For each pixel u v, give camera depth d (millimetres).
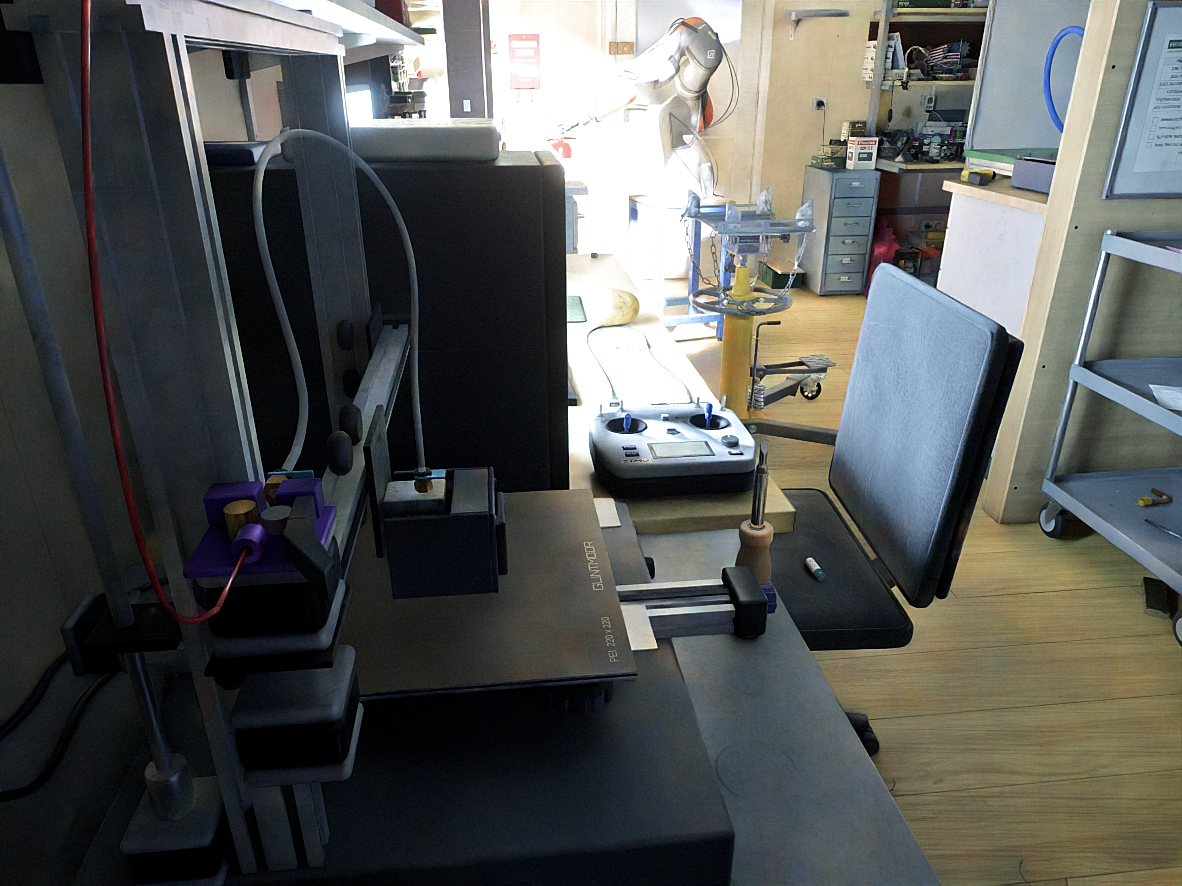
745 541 674
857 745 600
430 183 770
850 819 541
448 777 477
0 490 650
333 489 438
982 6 4630
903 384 1283
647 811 455
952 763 1575
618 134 4877
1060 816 1462
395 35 1406
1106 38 1893
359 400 551
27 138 713
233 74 478
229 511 290
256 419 845
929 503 1175
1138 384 2072
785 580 1298
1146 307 2164
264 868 423
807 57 4816
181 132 280
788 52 4794
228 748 390
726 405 2885
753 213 2831
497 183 777
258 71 1450
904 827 535
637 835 440
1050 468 2272
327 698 319
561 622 524
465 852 431
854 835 530
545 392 867
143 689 377
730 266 2824
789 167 5061
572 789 469
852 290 4850
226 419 322
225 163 772
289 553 277
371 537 621
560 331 842
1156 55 1895
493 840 438
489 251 802
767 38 4738
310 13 846
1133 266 2113
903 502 1251
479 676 477
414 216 781
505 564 485
